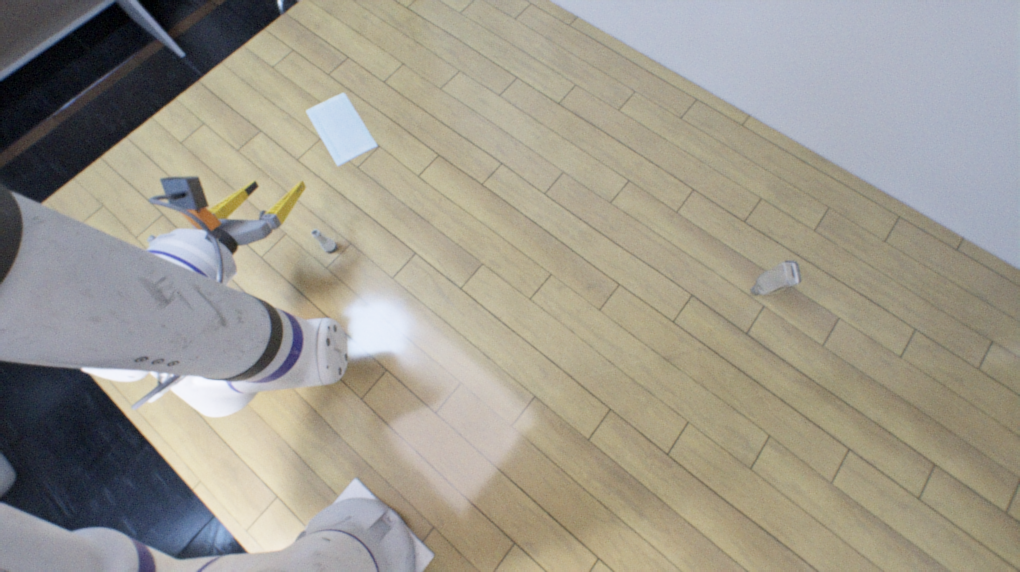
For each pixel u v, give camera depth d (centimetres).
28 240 21.7
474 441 68.9
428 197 83.1
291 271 78.7
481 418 70.0
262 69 93.7
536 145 86.4
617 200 82.2
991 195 70.4
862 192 81.9
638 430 69.1
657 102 89.2
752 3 71.7
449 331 74.7
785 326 74.0
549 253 79.0
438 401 71.0
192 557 138.0
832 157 83.3
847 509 65.0
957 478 66.1
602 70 92.1
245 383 54.3
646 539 64.2
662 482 66.6
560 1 97.1
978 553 62.9
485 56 93.9
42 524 33.5
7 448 149.4
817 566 62.7
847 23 65.2
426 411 70.5
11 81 191.9
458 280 77.6
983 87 60.6
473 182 84.0
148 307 28.9
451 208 82.2
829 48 69.4
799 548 63.5
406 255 79.3
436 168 85.1
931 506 65.0
